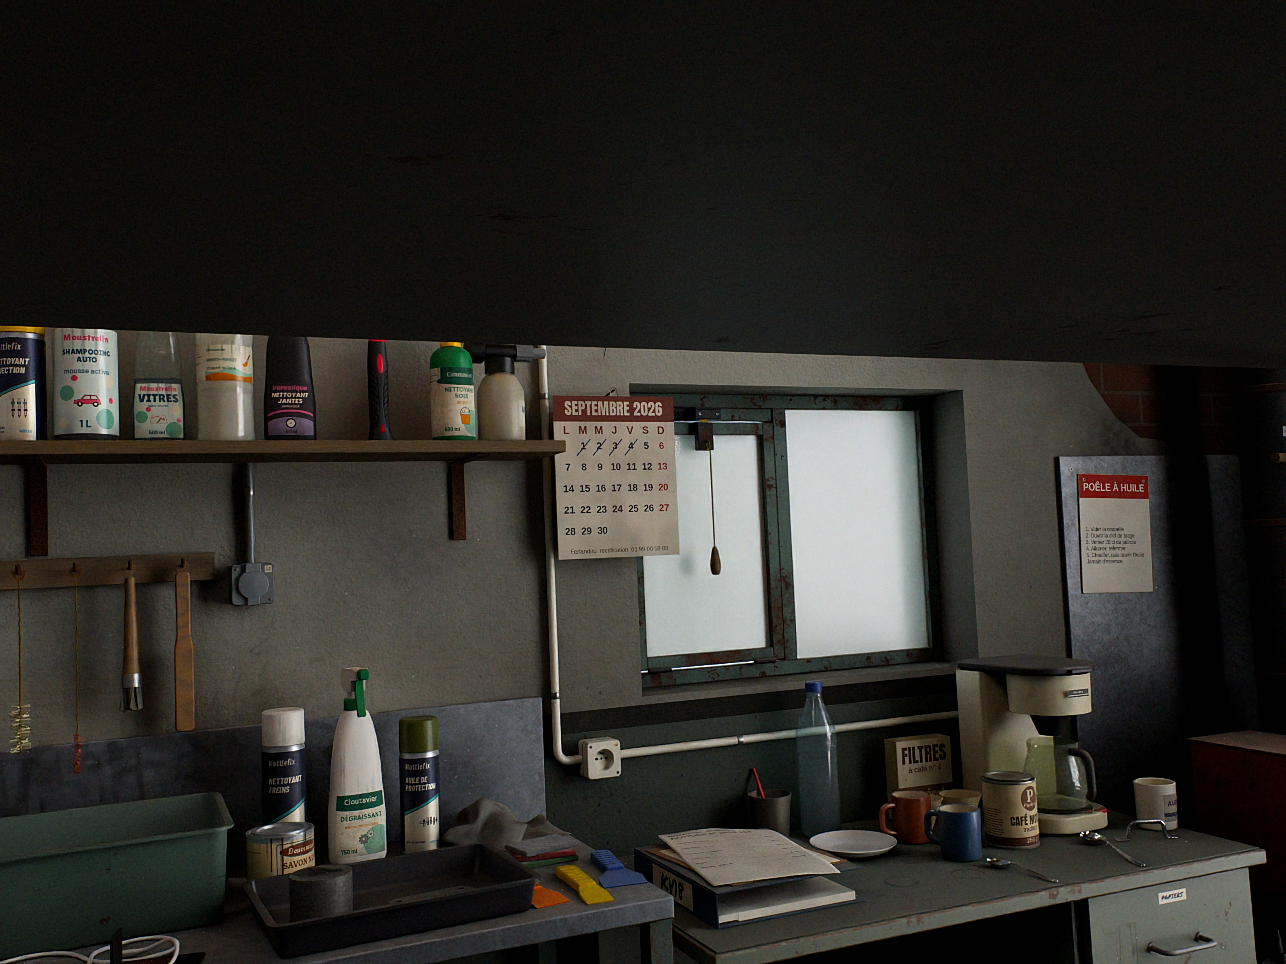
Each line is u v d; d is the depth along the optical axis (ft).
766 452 8.180
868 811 7.897
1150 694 8.939
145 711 6.147
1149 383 9.208
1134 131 0.893
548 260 1.199
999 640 8.448
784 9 0.662
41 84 0.725
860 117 0.835
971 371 8.514
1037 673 7.296
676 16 0.664
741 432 8.110
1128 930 6.450
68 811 5.770
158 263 1.152
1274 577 8.596
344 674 6.255
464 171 0.913
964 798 7.510
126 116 0.779
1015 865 6.652
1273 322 1.772
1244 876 6.826
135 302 1.314
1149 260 1.323
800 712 7.738
